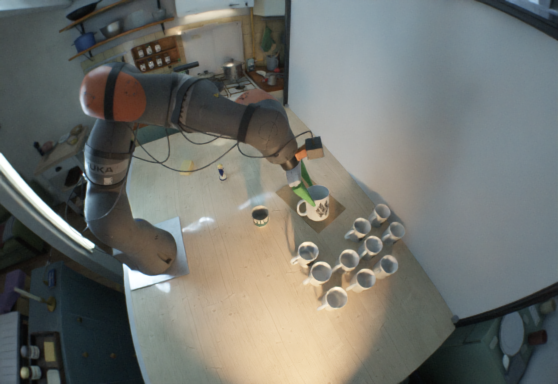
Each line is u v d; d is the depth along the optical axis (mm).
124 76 312
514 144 326
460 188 541
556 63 136
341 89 982
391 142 797
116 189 539
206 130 435
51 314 462
